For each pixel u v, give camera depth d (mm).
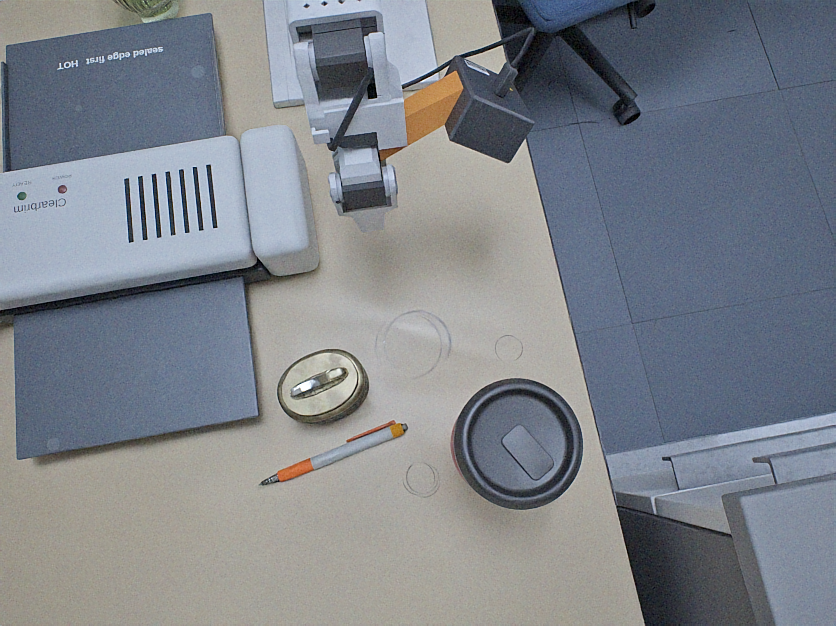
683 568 517
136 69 595
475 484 368
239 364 527
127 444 546
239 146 538
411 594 514
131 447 545
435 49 638
